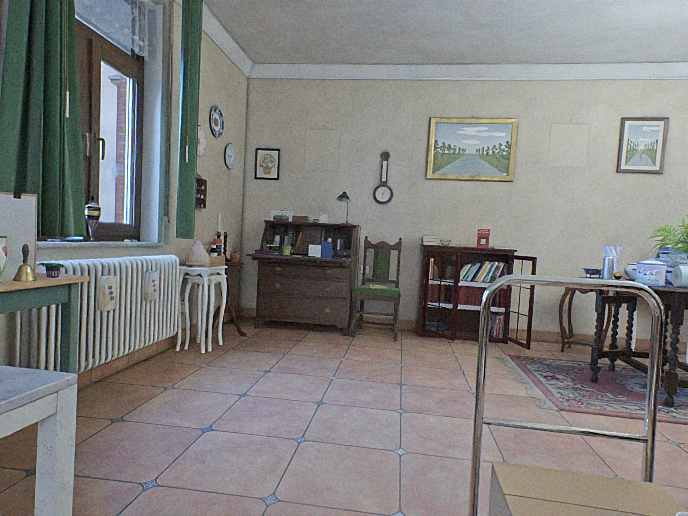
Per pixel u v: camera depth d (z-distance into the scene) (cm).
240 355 324.2
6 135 168.2
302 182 456.1
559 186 423.8
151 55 302.6
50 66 180.7
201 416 214.4
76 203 199.6
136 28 278.2
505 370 324.2
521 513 83.6
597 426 230.6
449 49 391.2
